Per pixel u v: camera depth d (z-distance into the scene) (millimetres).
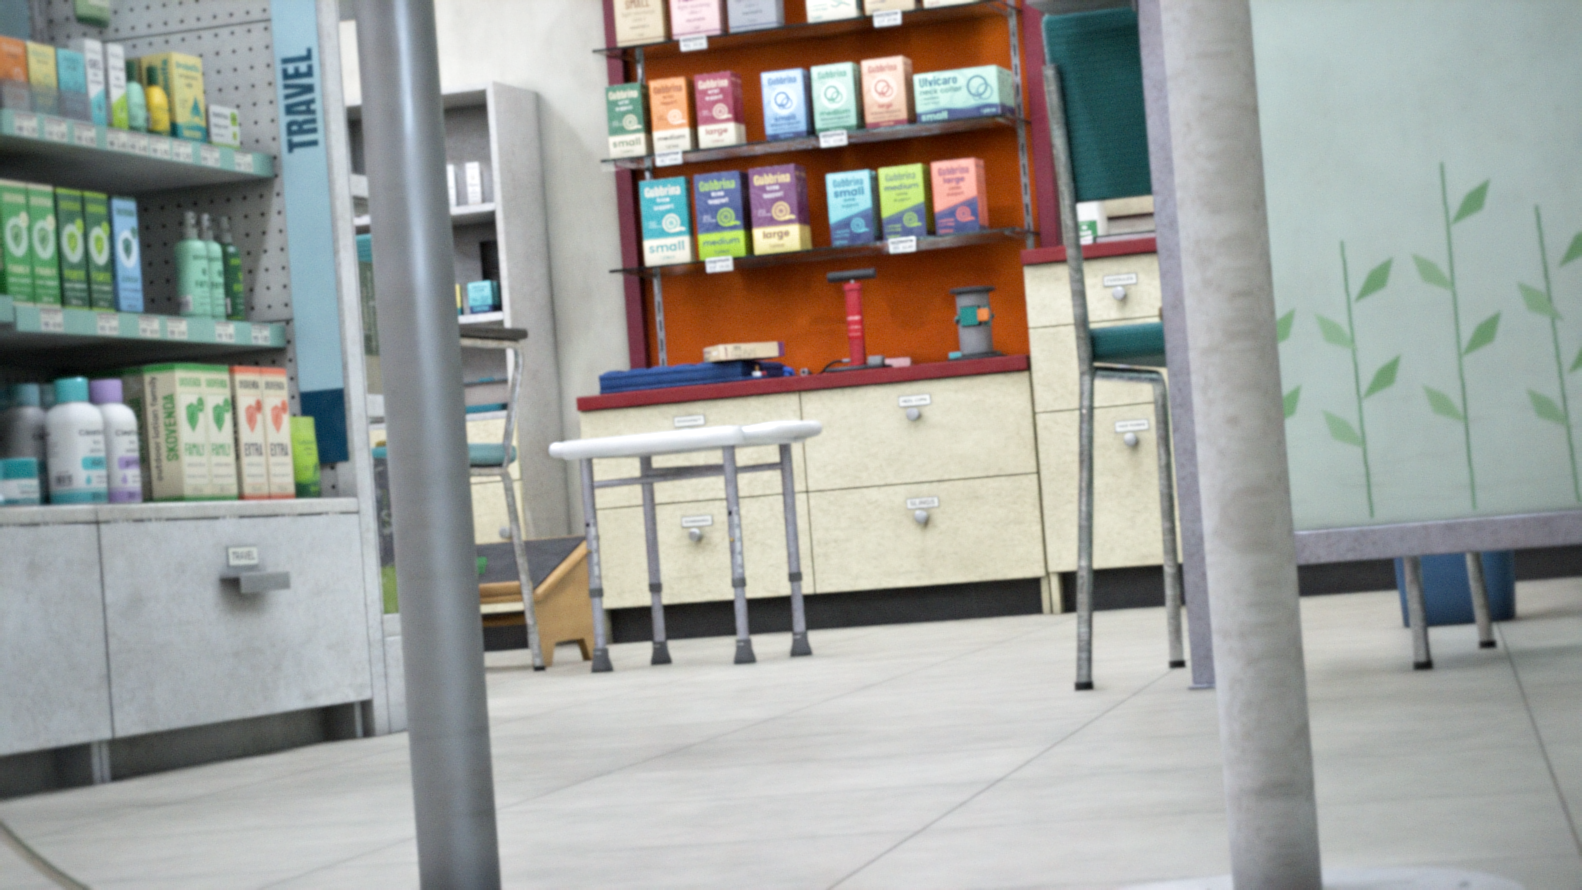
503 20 9431
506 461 7080
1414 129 4285
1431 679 4117
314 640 4619
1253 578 1901
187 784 3955
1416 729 3256
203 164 4630
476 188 9161
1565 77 4229
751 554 8741
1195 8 1911
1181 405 4357
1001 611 8607
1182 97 1917
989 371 8537
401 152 2092
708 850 2542
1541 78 4238
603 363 9337
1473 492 4260
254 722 4580
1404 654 4826
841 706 4595
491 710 5353
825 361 9122
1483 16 4260
